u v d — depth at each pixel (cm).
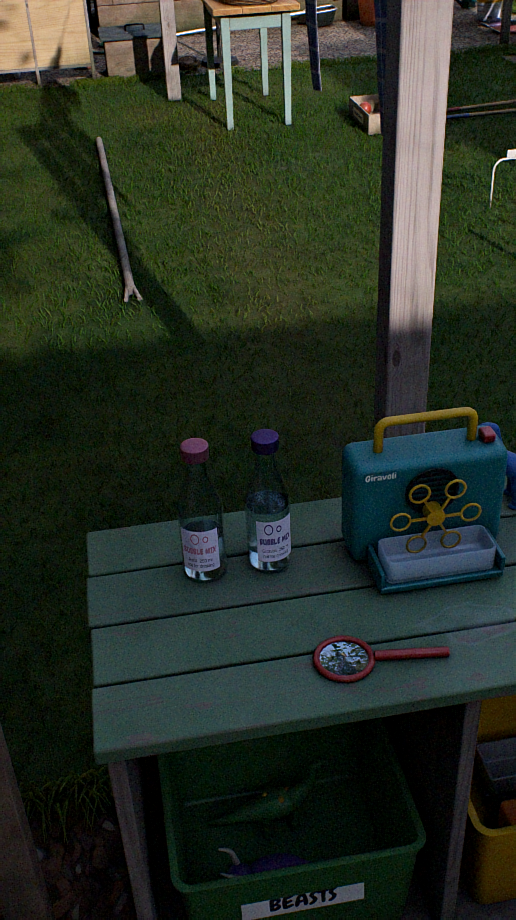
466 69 611.8
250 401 278.7
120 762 105.9
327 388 284.5
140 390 288.2
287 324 320.8
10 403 285.0
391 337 170.1
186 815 156.3
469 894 143.7
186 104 568.2
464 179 435.4
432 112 149.4
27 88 611.1
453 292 336.2
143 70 626.2
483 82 580.7
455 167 450.1
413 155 152.7
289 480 246.5
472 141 483.0
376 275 351.1
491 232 380.3
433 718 125.2
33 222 412.4
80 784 168.5
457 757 116.9
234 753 154.3
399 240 160.2
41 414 279.0
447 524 123.1
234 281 351.9
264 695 107.4
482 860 134.6
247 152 483.6
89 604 121.0
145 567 126.8
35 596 213.7
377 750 147.2
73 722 183.5
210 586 122.8
